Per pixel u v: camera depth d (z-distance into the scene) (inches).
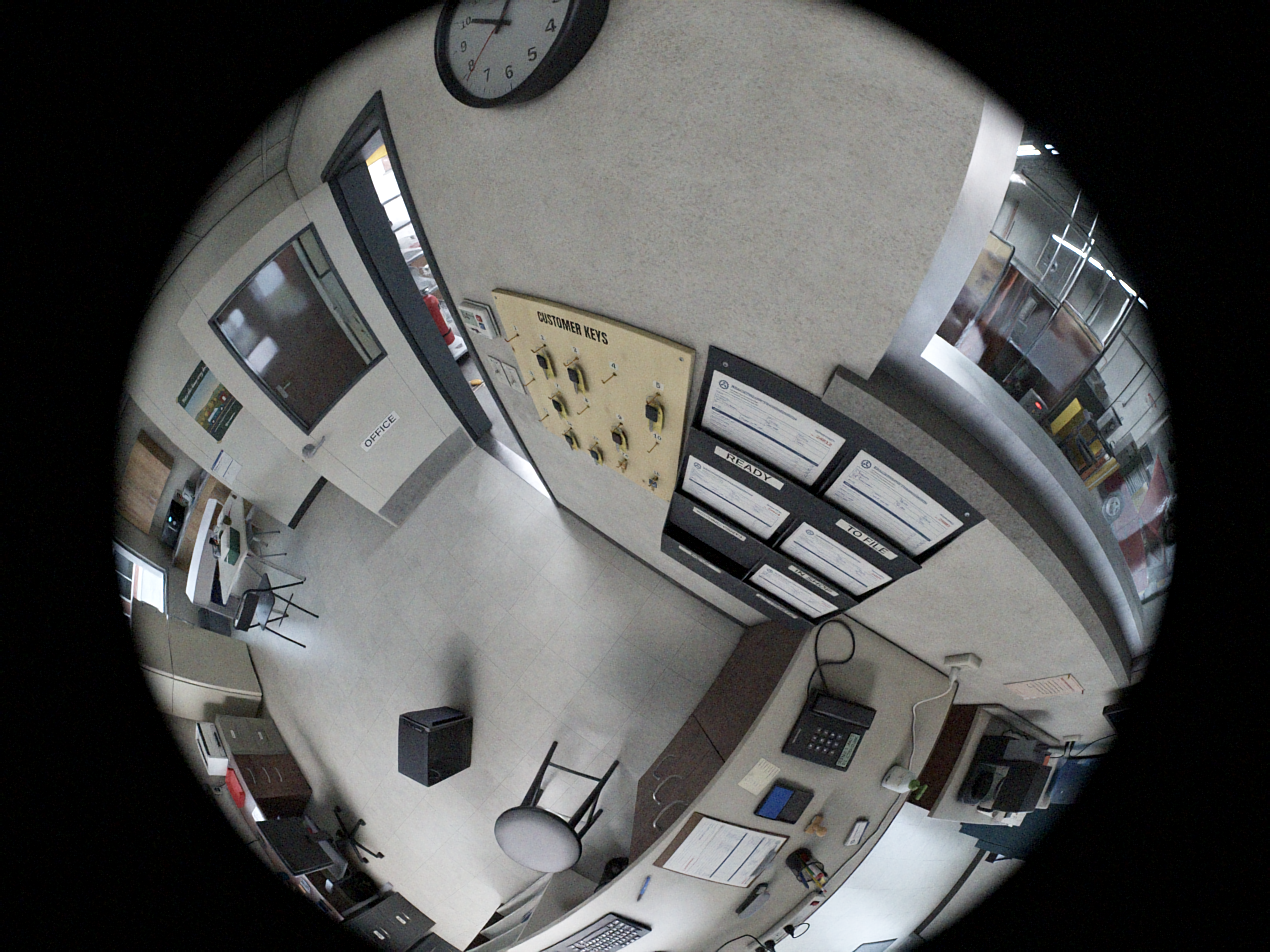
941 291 7.78
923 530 15.33
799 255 9.84
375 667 58.66
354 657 59.05
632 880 17.17
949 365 10.58
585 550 74.78
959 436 10.88
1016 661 14.42
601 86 6.09
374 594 68.22
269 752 27.89
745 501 23.93
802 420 16.55
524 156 10.83
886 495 15.88
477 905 25.21
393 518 73.84
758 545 25.65
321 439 45.37
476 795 45.74
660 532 47.74
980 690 22.01
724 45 3.00
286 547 73.42
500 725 55.31
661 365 19.46
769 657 38.72
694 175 9.05
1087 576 6.16
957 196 3.74
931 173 3.77
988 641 16.55
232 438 42.47
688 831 20.62
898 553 16.85
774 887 14.95
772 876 16.04
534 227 15.57
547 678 61.08
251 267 14.33
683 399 20.85
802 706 26.86
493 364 35.89
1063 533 7.87
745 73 3.98
